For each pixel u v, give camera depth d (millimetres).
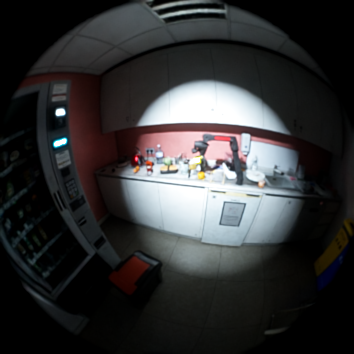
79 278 507
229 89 866
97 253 770
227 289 799
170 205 1346
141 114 1278
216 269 1063
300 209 807
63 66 385
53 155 415
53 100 288
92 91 1140
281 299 391
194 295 800
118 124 1432
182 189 1207
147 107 1218
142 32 418
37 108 203
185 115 1141
